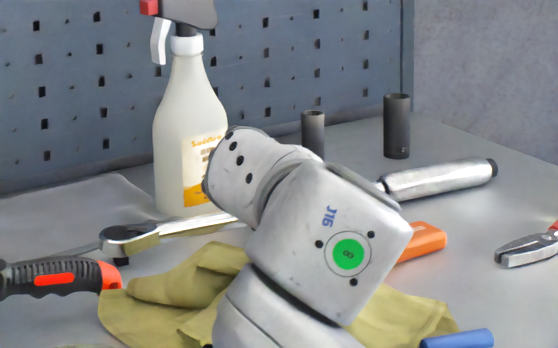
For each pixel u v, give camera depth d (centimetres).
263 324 54.1
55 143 113.3
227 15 118.0
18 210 106.0
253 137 70.8
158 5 96.2
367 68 127.1
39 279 80.4
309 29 122.6
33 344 79.5
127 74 114.8
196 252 93.6
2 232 101.0
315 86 124.7
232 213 70.2
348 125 127.4
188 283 81.8
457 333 73.5
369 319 75.7
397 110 112.4
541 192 101.4
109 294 82.4
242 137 71.4
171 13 96.5
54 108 112.3
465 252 89.5
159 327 80.3
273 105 123.0
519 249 86.5
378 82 128.2
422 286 83.9
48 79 111.3
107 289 82.9
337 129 126.1
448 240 92.2
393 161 113.4
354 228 52.8
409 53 128.5
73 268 81.4
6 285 80.2
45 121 119.0
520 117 146.8
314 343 52.0
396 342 73.8
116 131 115.8
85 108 113.7
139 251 91.1
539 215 96.0
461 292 82.3
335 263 52.9
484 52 141.7
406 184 100.0
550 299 80.1
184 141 98.6
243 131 72.1
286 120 124.2
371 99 128.3
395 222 53.0
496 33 141.8
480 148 115.3
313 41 123.2
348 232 52.8
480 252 89.2
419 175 100.8
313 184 54.5
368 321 75.5
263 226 56.5
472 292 82.2
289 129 132.2
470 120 143.4
